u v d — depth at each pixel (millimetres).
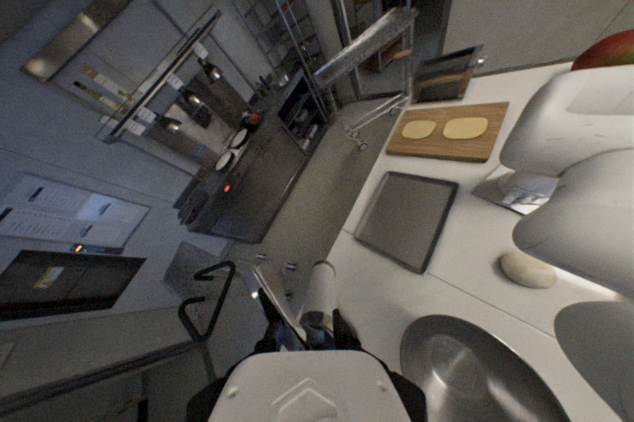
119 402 1781
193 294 932
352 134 1951
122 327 1540
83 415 1595
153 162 1465
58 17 958
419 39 2181
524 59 1196
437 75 610
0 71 888
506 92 559
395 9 1124
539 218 172
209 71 1279
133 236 1522
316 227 1717
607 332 97
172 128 1206
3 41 868
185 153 1602
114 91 1001
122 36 1141
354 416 66
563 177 219
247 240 1877
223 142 1796
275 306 131
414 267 479
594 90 223
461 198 494
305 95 1926
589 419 267
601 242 133
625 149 182
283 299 143
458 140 547
